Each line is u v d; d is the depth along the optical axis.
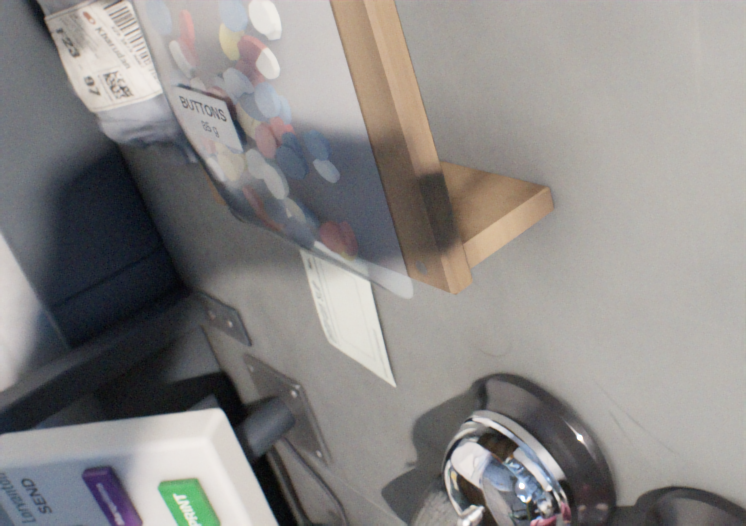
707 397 0.391
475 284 0.479
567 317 0.435
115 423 0.641
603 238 0.387
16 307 0.785
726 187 0.325
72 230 0.765
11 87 0.710
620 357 0.421
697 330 0.374
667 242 0.360
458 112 0.414
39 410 0.747
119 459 0.618
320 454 0.794
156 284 0.827
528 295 0.449
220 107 0.364
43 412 0.750
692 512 0.421
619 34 0.324
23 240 0.740
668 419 0.419
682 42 0.306
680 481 0.437
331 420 0.746
